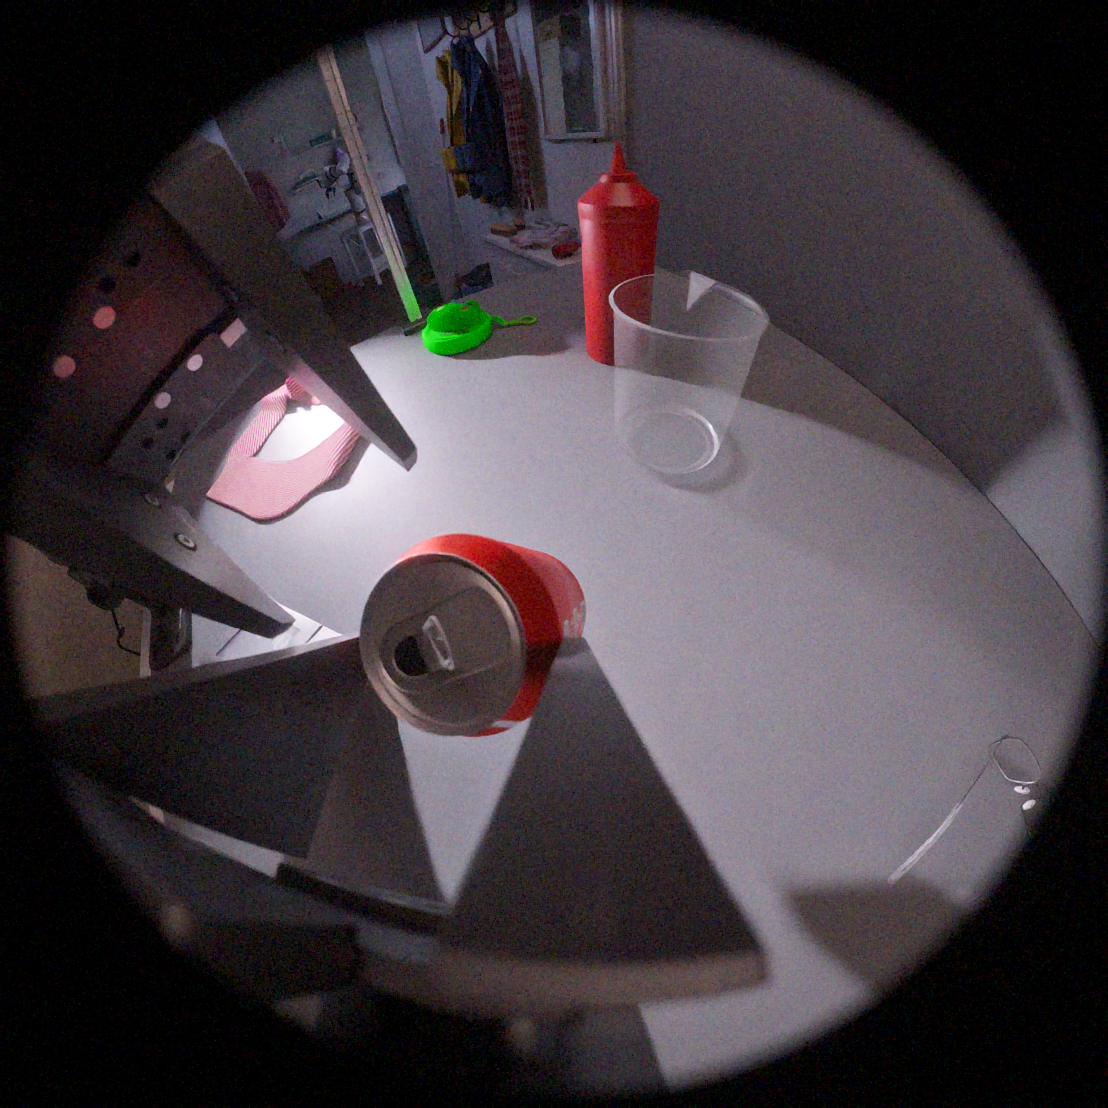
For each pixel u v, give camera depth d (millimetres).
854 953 118
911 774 171
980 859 122
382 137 2225
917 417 320
